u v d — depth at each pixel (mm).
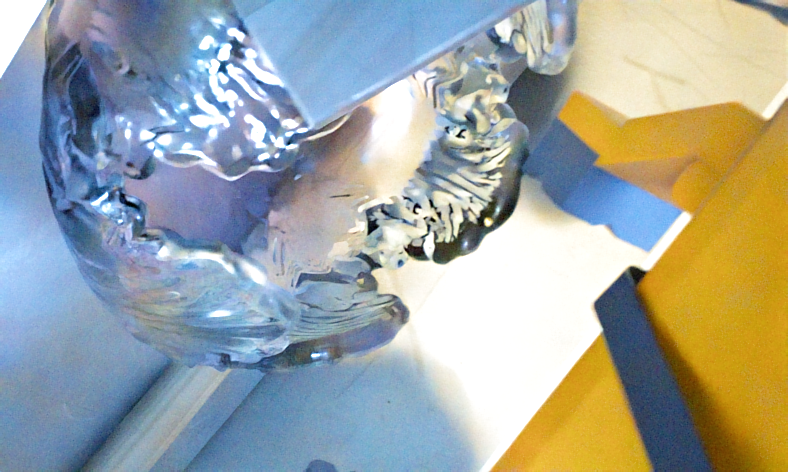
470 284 459
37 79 286
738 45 471
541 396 425
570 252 451
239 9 135
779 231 101
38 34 279
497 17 123
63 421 375
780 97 452
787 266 99
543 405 123
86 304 351
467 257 466
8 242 310
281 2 136
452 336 451
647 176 141
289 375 468
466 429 429
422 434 434
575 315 436
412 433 436
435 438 431
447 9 126
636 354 109
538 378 429
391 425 441
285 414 459
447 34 124
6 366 338
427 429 434
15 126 289
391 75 124
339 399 454
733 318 102
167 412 388
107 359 375
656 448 99
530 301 446
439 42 124
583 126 150
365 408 448
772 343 97
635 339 110
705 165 124
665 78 476
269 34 134
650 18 494
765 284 100
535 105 492
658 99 472
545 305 443
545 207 465
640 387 105
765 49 466
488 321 448
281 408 462
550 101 490
